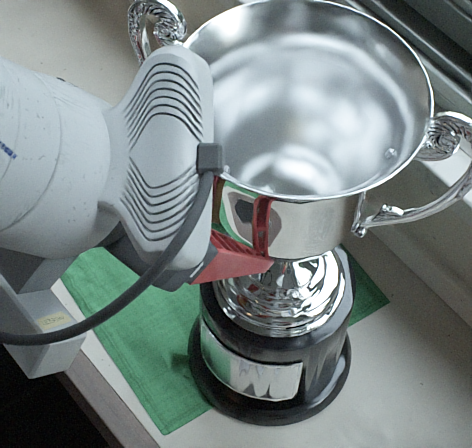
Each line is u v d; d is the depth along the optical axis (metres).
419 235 0.794
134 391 0.756
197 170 0.394
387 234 0.818
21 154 0.359
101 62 0.943
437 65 0.737
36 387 1.162
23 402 1.165
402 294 0.809
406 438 0.741
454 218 0.740
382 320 0.796
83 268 0.815
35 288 0.462
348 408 0.753
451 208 0.703
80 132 0.391
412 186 0.764
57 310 0.461
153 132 0.398
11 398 1.152
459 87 0.726
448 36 0.754
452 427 0.746
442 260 0.788
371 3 0.761
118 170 0.403
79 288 0.805
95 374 0.764
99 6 0.984
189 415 0.747
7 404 1.150
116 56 0.947
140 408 0.750
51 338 0.398
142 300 0.799
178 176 0.390
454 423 0.748
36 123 0.366
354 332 0.789
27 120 0.361
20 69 0.375
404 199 0.784
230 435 0.740
